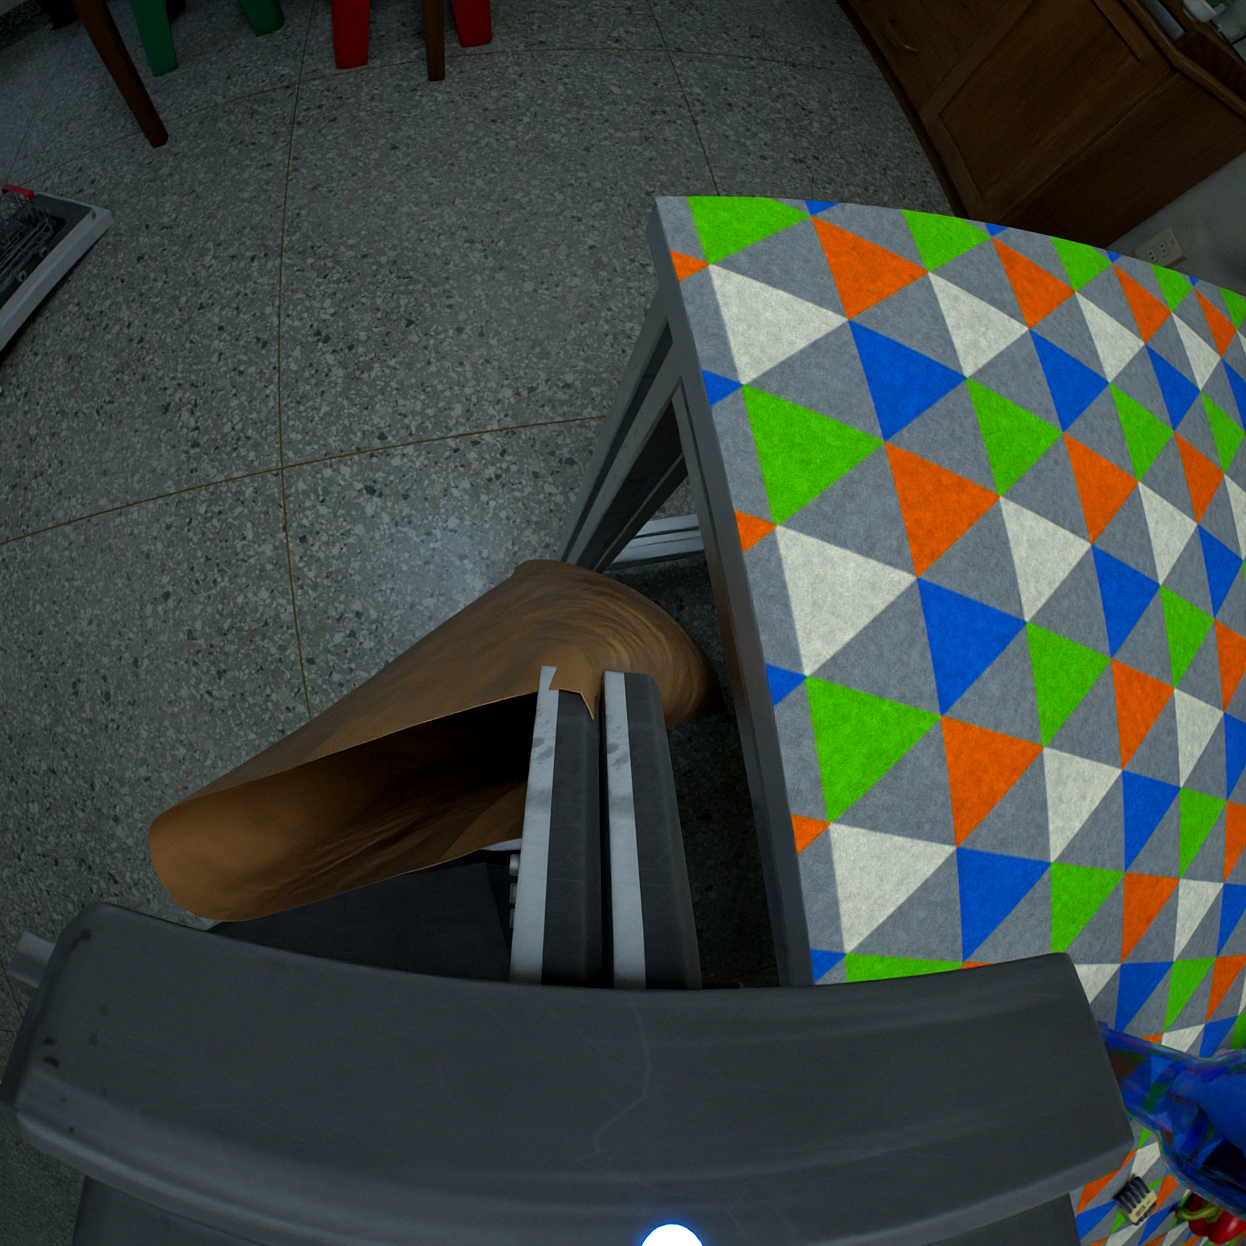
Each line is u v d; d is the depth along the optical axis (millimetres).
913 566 228
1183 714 251
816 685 218
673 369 281
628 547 823
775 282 229
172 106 967
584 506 613
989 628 232
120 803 882
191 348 956
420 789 240
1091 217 1028
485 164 1069
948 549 231
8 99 872
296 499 973
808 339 229
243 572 951
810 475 224
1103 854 236
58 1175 732
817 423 226
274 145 1003
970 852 224
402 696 145
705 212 227
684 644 240
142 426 933
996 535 236
